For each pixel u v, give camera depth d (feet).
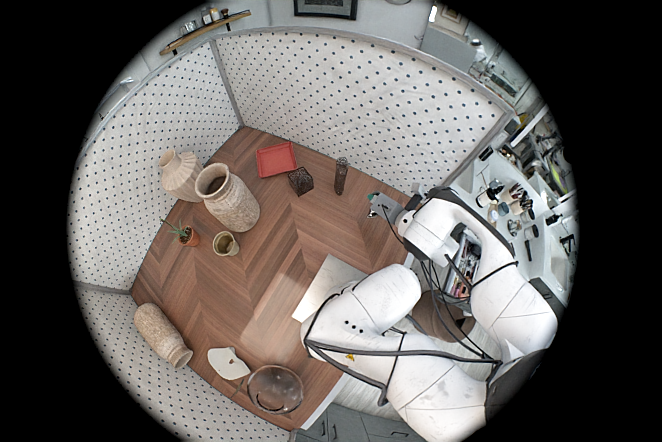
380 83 1.400
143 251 2.236
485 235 0.836
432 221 1.198
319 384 1.838
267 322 2.102
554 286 1.975
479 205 2.522
